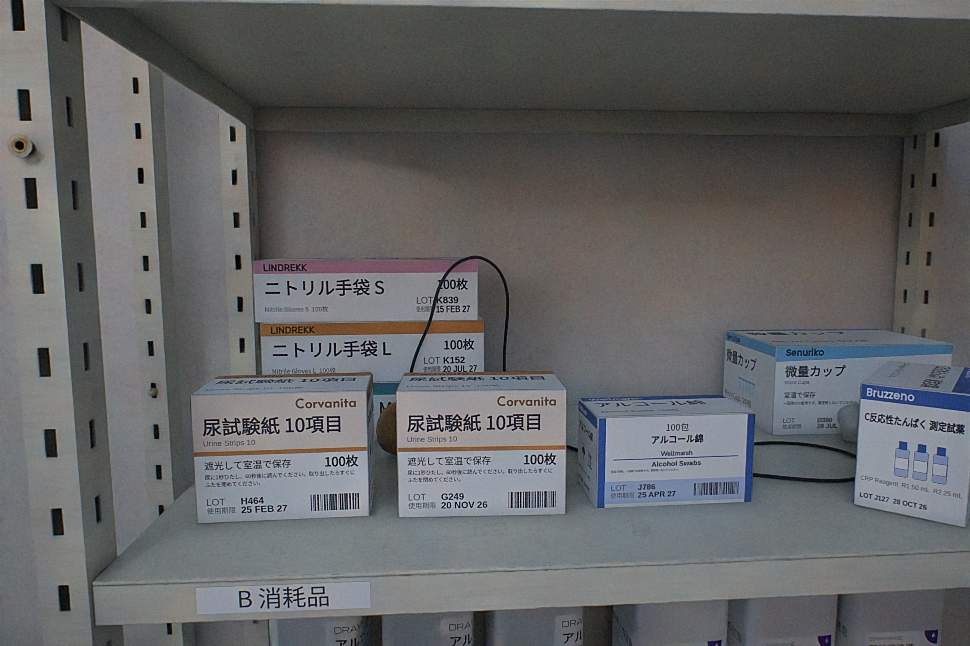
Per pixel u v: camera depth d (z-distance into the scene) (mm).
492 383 535
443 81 689
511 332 892
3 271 837
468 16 494
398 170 858
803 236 906
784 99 778
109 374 861
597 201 881
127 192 837
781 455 670
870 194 906
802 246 907
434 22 506
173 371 815
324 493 517
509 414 514
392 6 396
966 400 485
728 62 620
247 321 810
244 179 791
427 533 492
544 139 866
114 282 848
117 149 830
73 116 408
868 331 844
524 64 625
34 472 407
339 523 510
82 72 419
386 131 828
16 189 388
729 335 854
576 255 887
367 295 709
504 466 518
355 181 855
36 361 400
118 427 869
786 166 893
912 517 515
